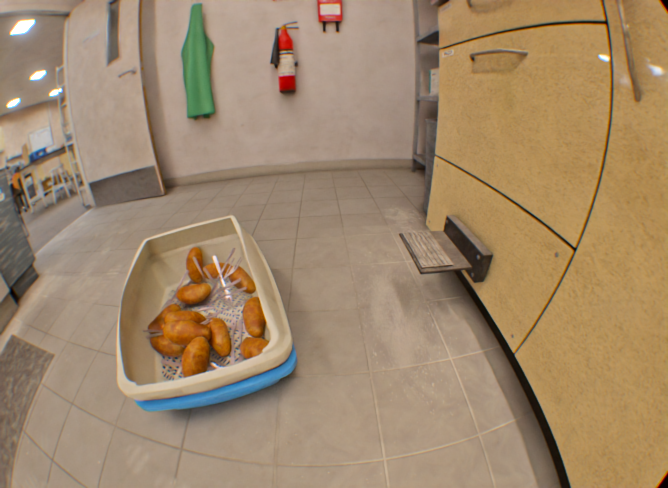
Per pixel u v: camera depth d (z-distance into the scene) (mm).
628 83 85
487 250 477
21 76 1210
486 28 322
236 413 416
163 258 651
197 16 1101
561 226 270
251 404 437
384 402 434
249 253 518
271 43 1356
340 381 485
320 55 1423
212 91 1504
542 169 298
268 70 1463
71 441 236
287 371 414
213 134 1679
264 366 371
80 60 970
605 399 133
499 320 436
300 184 1611
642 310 110
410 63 1448
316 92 1567
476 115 461
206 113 1485
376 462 327
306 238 1009
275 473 313
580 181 220
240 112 1611
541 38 202
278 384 482
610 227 173
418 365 500
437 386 447
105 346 517
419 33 1315
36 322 520
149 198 1678
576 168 224
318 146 1780
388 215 1159
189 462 307
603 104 142
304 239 1003
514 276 394
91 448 251
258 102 1582
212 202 1441
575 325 230
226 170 1830
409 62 1444
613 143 145
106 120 1307
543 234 313
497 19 278
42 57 1314
